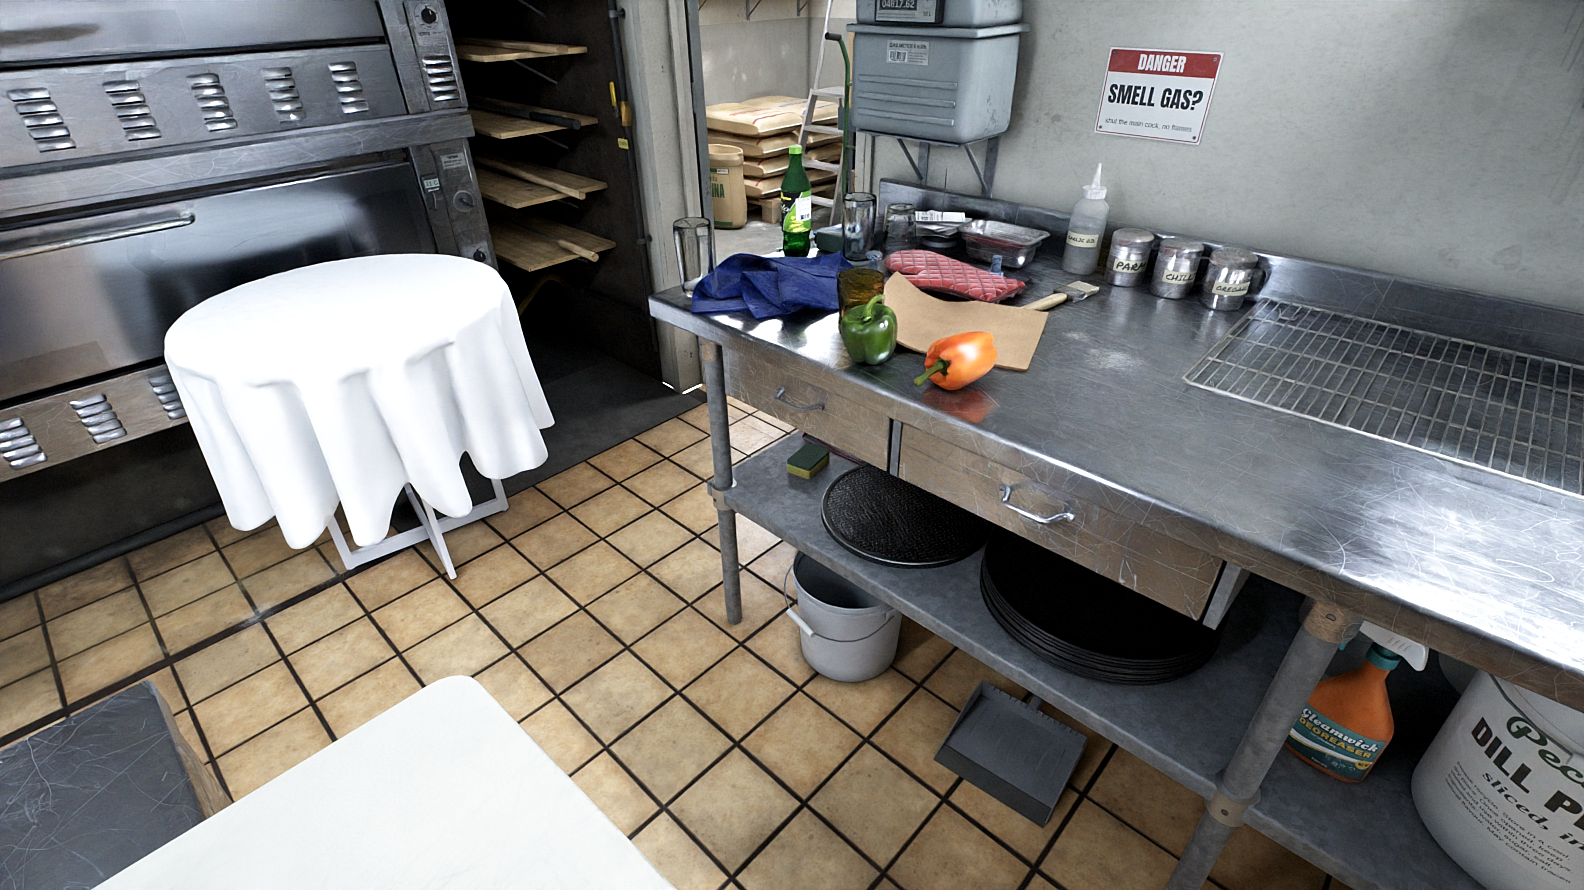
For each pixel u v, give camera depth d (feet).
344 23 6.508
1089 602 4.156
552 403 9.455
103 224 5.863
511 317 6.236
